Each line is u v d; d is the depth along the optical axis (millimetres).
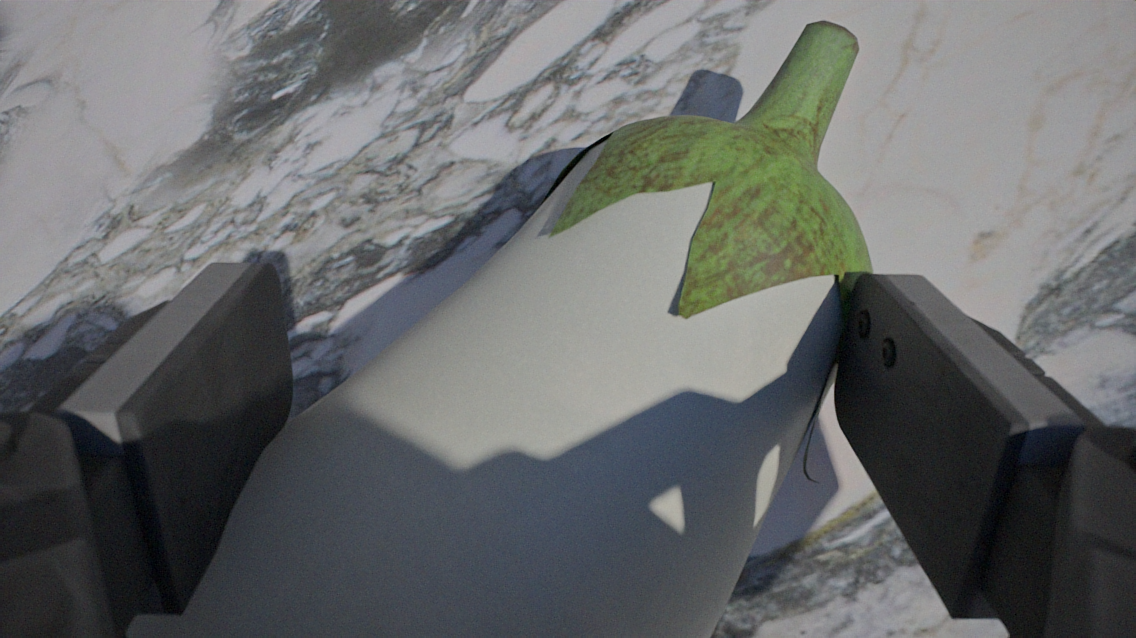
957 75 150
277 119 174
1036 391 72
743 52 159
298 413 155
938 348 80
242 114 176
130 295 168
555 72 165
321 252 163
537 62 167
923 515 82
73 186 179
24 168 183
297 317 160
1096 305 135
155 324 80
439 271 158
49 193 180
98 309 169
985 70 150
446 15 174
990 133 146
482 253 157
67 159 181
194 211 171
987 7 153
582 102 162
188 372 75
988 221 142
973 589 75
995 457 69
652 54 163
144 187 175
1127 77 145
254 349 92
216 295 87
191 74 182
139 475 68
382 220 163
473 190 161
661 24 164
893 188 146
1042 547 65
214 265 94
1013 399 71
